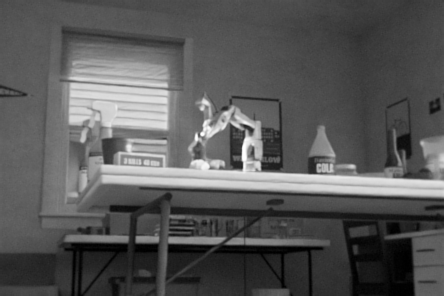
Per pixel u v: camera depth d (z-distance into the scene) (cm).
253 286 534.7
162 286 178.1
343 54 596.9
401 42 537.9
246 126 236.8
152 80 537.3
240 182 179.7
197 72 554.7
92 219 507.3
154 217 477.8
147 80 534.9
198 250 514.4
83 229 429.1
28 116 509.5
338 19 569.3
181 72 544.9
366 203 231.5
